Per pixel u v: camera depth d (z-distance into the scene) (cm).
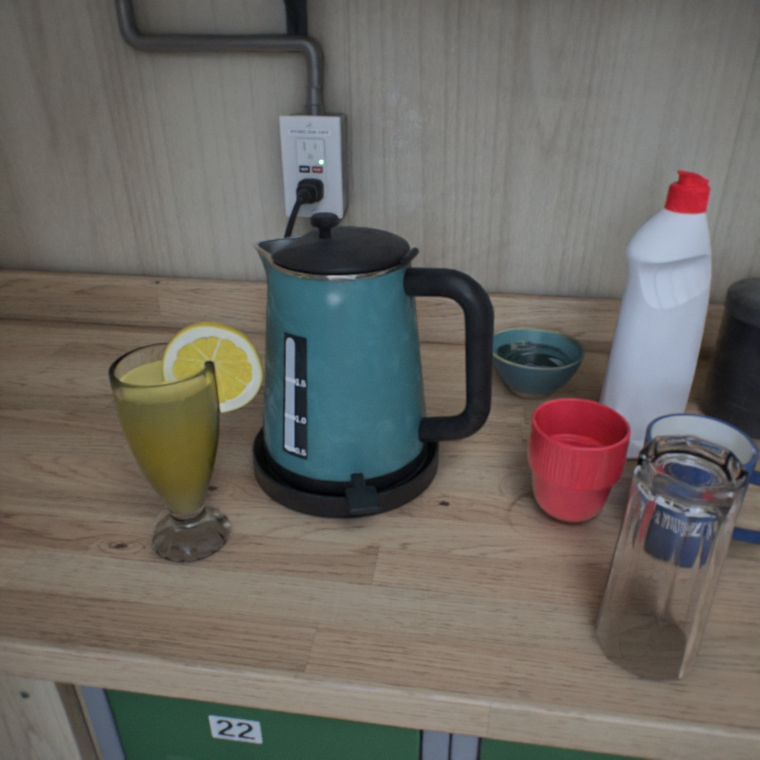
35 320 96.7
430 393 77.7
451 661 45.4
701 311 60.3
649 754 42.6
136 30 78.1
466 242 84.5
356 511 53.2
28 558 54.1
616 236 81.6
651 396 62.4
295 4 73.9
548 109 75.9
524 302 85.2
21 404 75.7
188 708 51.4
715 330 83.4
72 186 88.3
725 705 42.4
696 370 82.7
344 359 53.3
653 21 70.5
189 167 84.9
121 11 75.5
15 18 79.3
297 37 74.4
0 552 54.7
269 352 57.0
